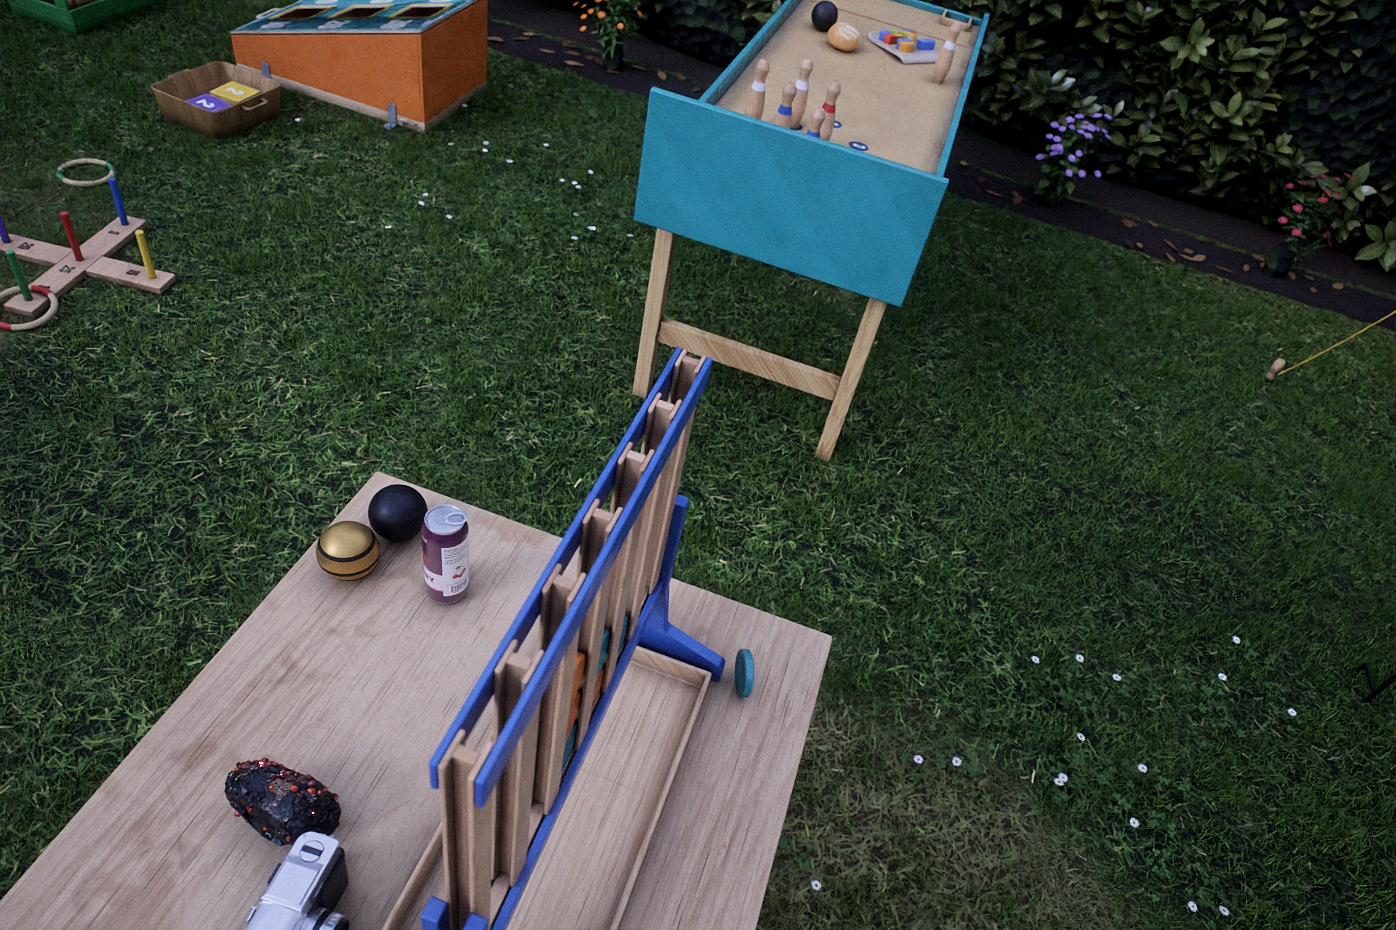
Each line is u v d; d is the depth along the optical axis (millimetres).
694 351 2279
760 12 3833
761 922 1534
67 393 2073
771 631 1200
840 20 2874
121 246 2460
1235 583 2322
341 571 1097
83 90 2986
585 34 4076
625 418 2324
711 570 2047
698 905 941
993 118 3930
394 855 922
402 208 2838
